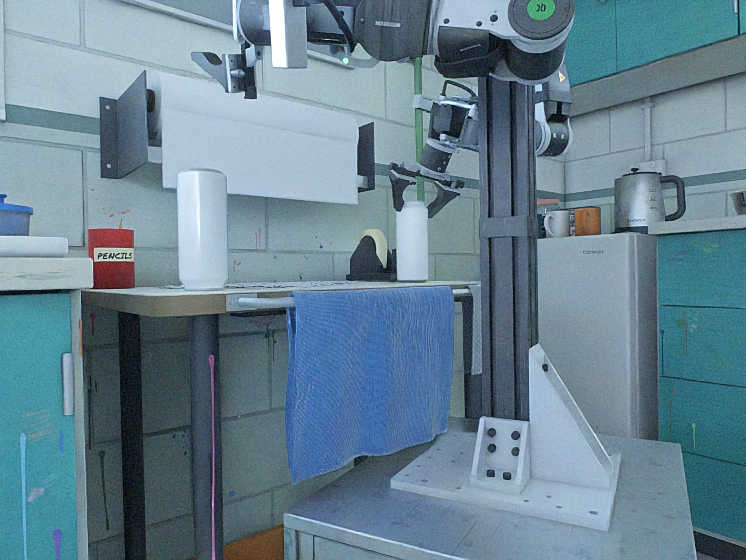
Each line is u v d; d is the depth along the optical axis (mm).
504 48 495
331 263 1405
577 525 531
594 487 598
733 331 1202
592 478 599
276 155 1101
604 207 2048
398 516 559
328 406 625
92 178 1029
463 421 912
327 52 1382
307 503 595
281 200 1306
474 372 806
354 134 1228
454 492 595
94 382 1031
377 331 678
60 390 499
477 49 477
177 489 1136
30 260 466
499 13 457
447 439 785
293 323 636
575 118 2134
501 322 646
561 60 502
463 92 1760
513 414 641
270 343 1285
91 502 1026
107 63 1047
